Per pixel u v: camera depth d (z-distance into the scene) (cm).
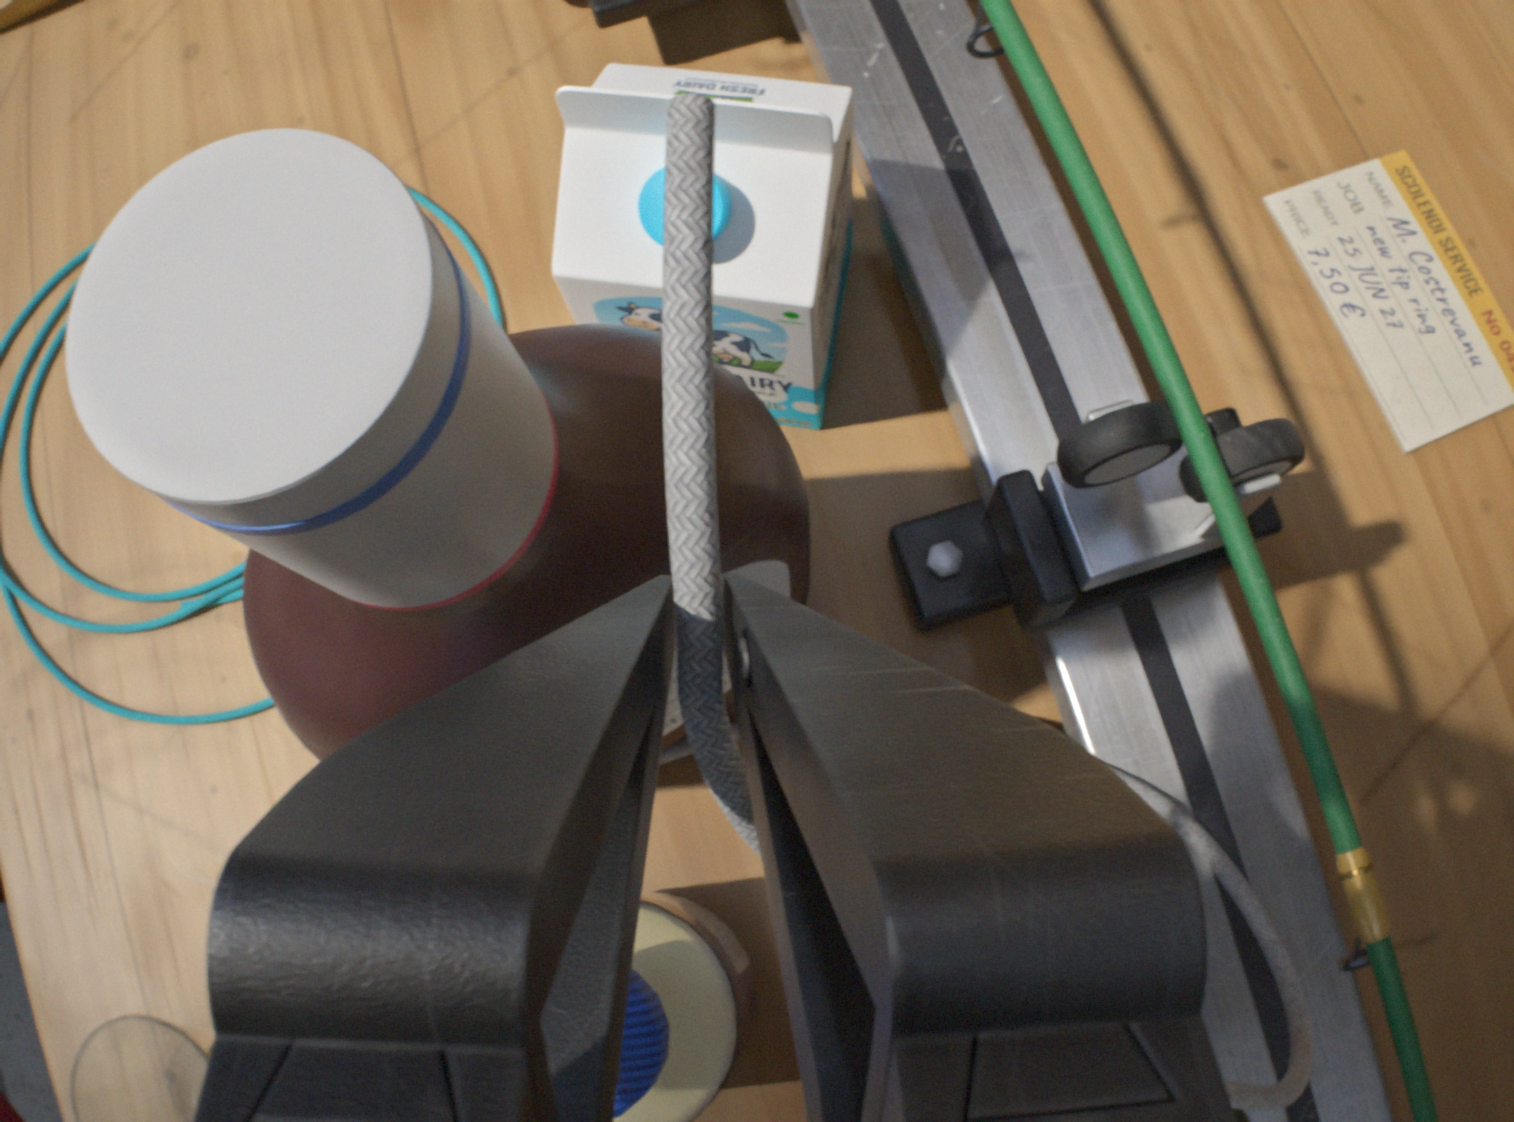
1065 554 30.1
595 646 11.6
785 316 28.7
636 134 27.3
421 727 9.5
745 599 13.2
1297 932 29.0
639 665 11.6
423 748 9.1
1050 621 29.9
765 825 12.3
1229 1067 28.4
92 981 33.8
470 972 7.0
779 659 11.3
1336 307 35.7
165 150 39.8
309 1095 6.7
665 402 12.8
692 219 12.5
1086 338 32.6
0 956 123.9
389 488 12.5
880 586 35.0
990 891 7.3
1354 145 37.1
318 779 8.4
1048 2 38.8
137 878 34.4
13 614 36.2
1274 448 23.2
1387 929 21.0
